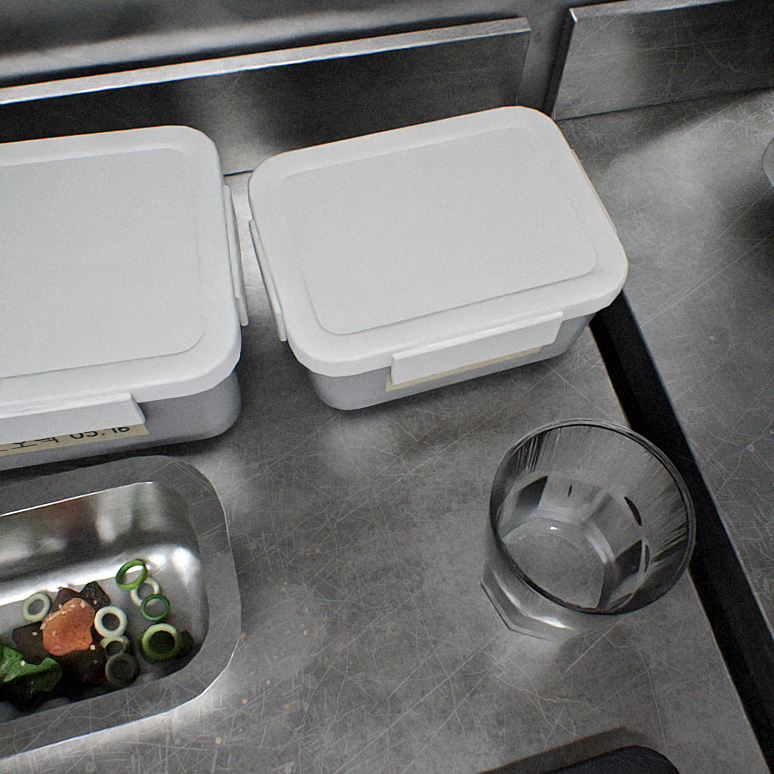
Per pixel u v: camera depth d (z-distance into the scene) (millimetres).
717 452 440
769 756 644
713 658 389
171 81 446
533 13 484
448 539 412
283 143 506
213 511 347
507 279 392
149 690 313
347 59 462
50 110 444
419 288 388
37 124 450
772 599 403
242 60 453
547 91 543
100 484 351
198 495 350
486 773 362
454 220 408
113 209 391
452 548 410
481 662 385
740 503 426
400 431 439
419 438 437
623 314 491
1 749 302
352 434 437
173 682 315
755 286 492
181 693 313
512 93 515
